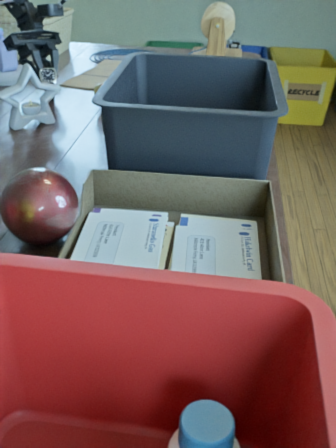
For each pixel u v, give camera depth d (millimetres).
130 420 433
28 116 1048
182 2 3648
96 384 422
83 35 3839
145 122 736
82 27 3811
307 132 3276
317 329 332
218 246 659
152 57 1001
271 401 397
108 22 3773
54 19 1511
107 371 414
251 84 1004
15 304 399
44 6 1146
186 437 330
